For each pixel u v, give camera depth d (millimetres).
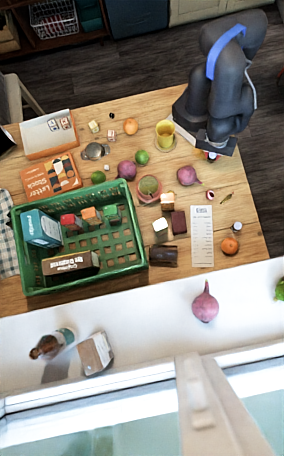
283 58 2065
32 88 2142
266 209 1870
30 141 1235
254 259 1090
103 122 1234
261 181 1906
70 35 2054
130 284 1100
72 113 1251
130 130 1177
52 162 1188
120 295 859
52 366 833
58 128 1227
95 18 2065
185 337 826
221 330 824
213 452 307
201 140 1022
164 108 1230
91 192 1035
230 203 1136
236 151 1175
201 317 778
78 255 999
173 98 1236
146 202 1157
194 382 393
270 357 757
